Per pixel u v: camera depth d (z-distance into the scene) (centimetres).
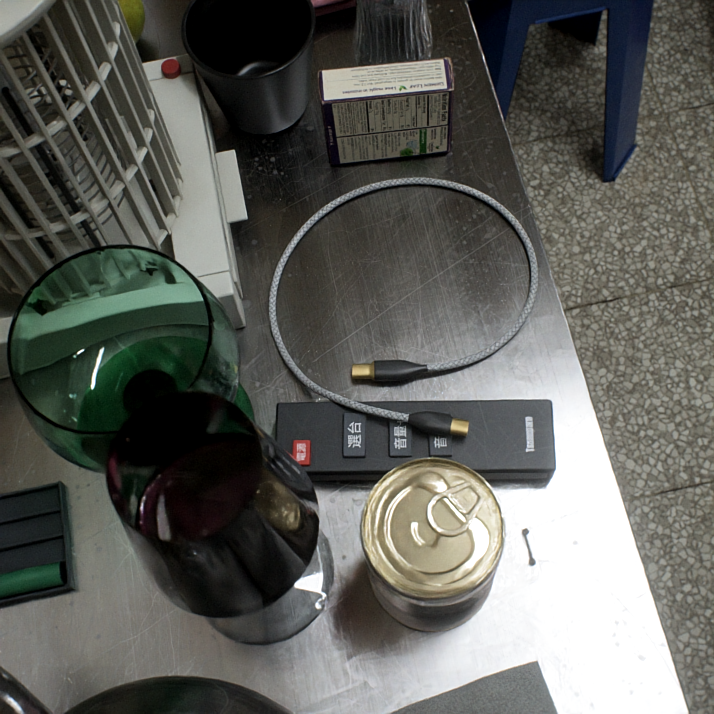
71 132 52.9
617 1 133.5
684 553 145.8
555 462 62.5
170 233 66.7
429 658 60.8
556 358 67.4
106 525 65.2
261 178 74.0
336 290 70.3
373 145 72.0
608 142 159.7
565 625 61.0
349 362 68.2
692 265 162.4
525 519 63.5
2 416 68.4
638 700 59.2
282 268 70.7
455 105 75.3
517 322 67.9
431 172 73.3
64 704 61.2
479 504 53.1
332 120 69.1
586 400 66.1
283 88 69.8
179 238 66.7
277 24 73.3
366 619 61.9
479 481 53.7
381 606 61.8
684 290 160.9
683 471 150.2
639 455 151.5
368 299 69.9
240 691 52.2
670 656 60.0
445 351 68.1
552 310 68.7
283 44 74.6
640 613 61.0
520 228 70.5
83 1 48.8
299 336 69.2
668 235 164.6
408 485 53.8
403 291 69.9
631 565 62.1
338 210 72.6
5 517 65.6
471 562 52.1
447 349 68.1
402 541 52.8
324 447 63.8
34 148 56.8
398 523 53.2
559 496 63.9
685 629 142.0
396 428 63.6
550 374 67.0
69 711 52.1
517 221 70.8
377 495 53.7
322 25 78.8
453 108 75.2
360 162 74.0
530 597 61.7
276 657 61.4
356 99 67.4
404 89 67.4
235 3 71.9
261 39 74.9
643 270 162.6
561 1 131.6
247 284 70.9
